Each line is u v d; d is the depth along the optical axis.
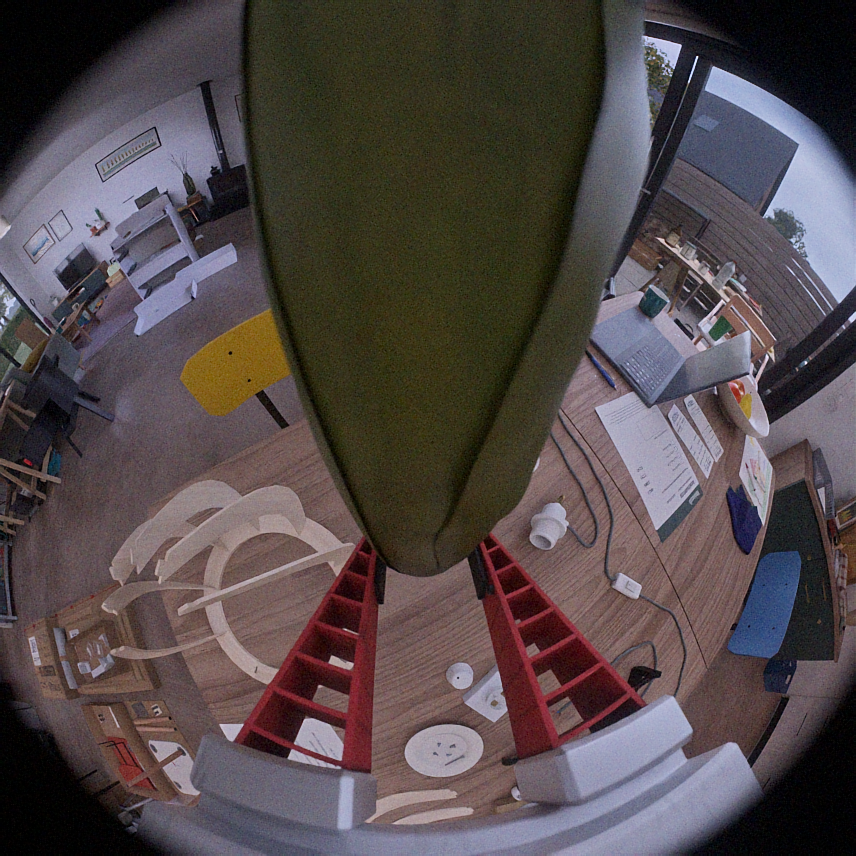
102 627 0.501
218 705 0.190
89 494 0.887
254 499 0.214
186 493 0.195
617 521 0.362
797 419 0.551
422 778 0.172
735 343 0.346
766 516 0.351
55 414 0.735
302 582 0.307
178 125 1.163
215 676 0.215
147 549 0.121
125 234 1.176
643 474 0.401
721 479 0.401
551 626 0.052
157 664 0.575
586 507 0.373
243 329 0.440
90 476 0.941
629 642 0.268
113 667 0.409
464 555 0.054
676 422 0.462
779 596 0.230
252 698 0.211
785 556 0.283
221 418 1.220
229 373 0.482
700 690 0.556
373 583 0.067
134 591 0.137
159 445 1.114
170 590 0.263
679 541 0.342
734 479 0.402
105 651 0.435
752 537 0.310
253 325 0.449
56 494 0.794
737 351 0.311
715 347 0.431
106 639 0.453
